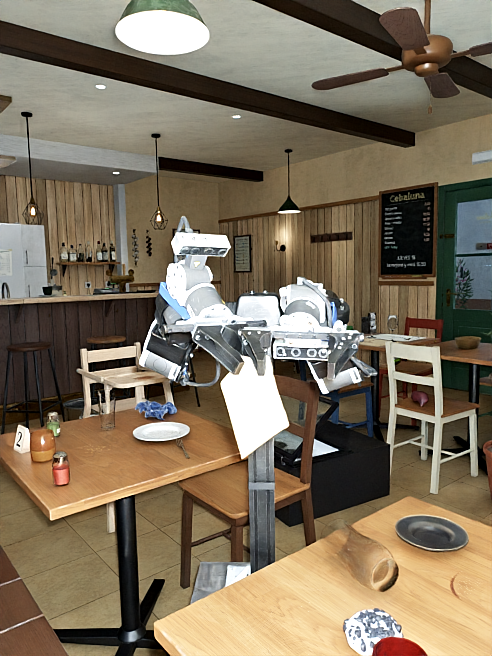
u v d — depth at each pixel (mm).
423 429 3390
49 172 6228
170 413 1966
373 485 2835
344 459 2708
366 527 1083
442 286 5404
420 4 2831
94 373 2856
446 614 806
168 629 784
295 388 2080
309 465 1988
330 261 6596
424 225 5493
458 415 3005
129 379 2551
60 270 6850
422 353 2884
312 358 800
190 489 1963
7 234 5843
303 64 3623
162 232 7772
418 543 981
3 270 5845
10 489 3082
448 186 5245
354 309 6355
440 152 5294
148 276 7680
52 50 3100
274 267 7449
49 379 4622
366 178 6046
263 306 1120
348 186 6265
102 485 1325
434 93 2540
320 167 6593
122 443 1651
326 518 2646
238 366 706
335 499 2701
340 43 3299
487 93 3892
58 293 6520
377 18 2912
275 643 750
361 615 756
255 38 3205
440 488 2979
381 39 2950
